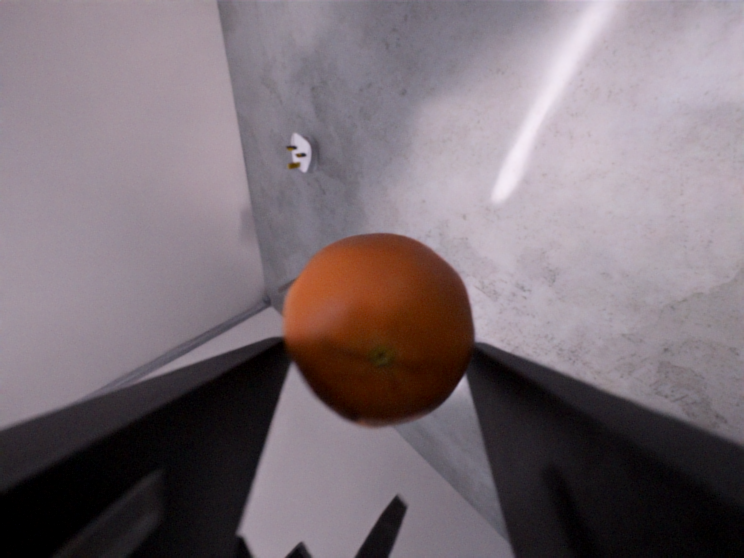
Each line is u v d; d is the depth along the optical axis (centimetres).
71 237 43.6
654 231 20.4
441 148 28.3
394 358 6.5
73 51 33.7
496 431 6.9
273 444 62.3
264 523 52.5
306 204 49.8
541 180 23.7
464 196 29.0
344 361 6.7
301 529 52.9
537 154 23.1
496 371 7.0
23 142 34.7
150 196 48.6
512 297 30.7
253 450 6.8
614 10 17.0
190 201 54.3
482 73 23.0
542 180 23.7
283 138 45.4
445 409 50.1
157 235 53.2
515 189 25.4
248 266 75.9
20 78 31.9
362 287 6.3
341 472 60.8
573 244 24.3
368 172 36.4
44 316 46.8
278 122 44.3
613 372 27.1
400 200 35.0
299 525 53.2
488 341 35.9
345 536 53.3
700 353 21.9
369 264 6.6
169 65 40.9
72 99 35.7
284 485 57.3
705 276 19.7
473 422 46.2
